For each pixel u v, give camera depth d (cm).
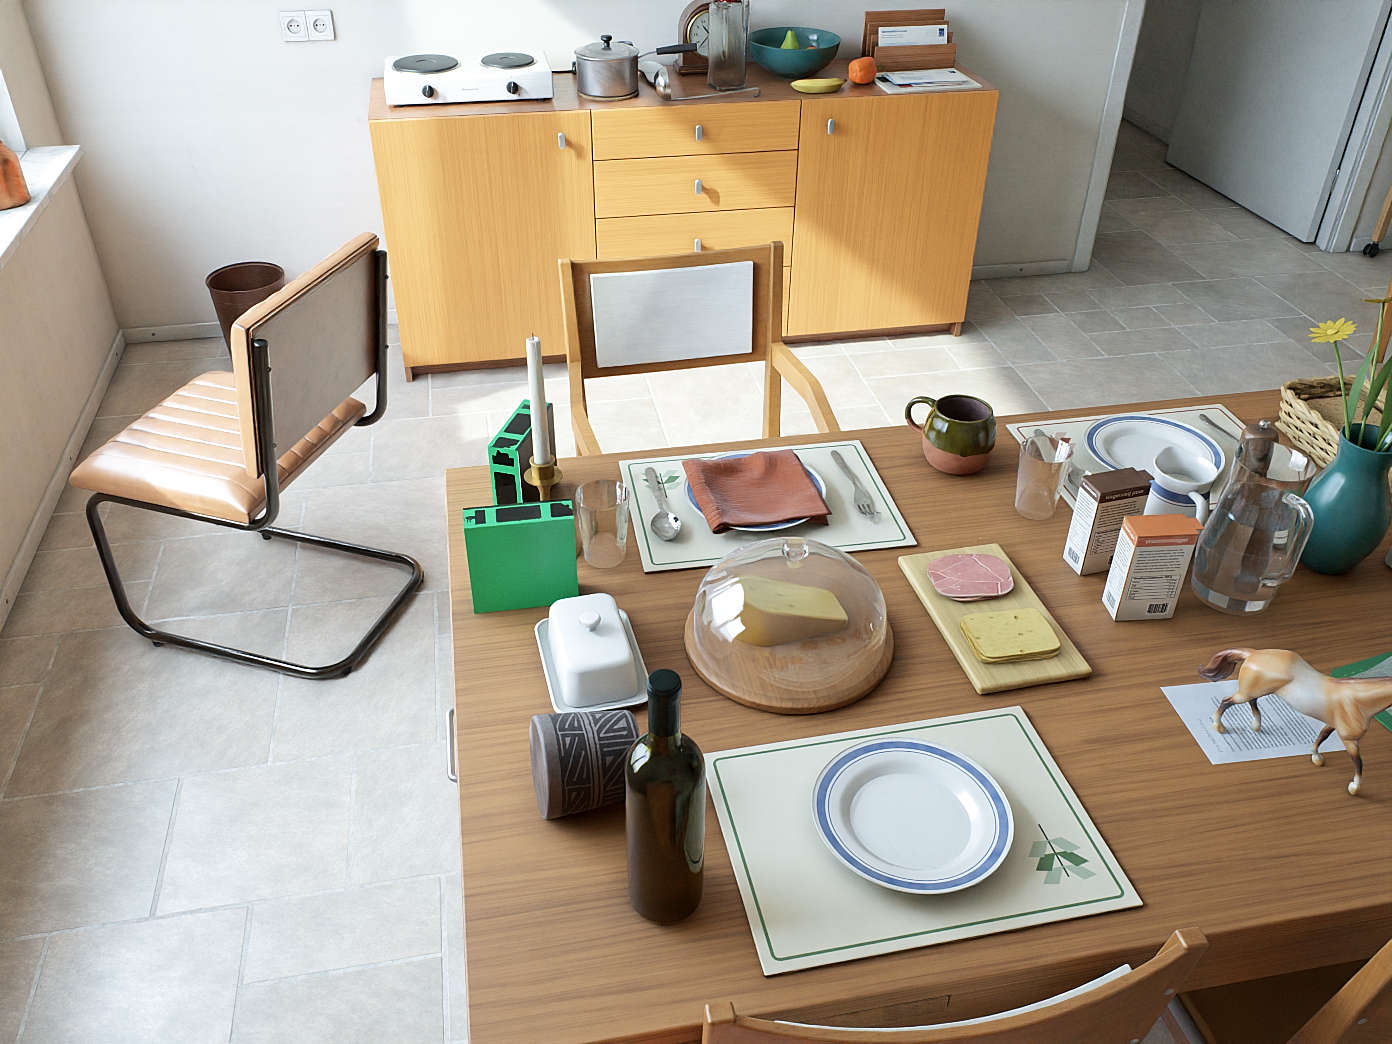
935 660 146.6
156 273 370.5
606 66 325.4
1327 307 410.7
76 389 332.6
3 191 275.8
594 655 137.6
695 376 365.7
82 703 246.0
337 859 213.8
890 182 352.3
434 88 323.1
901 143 346.1
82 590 276.7
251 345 204.4
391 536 295.3
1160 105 562.8
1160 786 130.0
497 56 337.2
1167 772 131.7
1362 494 153.1
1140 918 115.9
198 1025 187.1
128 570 283.1
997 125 396.6
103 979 193.7
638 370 235.0
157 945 199.0
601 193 337.2
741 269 227.7
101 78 336.3
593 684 137.2
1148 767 132.3
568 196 335.8
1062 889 118.1
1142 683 143.5
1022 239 423.0
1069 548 162.2
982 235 419.0
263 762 232.9
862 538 166.8
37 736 238.2
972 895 117.4
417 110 322.2
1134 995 100.7
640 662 143.9
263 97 347.4
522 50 353.9
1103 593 157.8
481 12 345.7
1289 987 142.9
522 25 349.9
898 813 125.0
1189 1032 140.4
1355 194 438.0
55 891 207.7
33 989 192.2
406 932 201.4
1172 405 199.8
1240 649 132.2
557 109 324.1
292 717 243.2
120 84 338.2
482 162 325.7
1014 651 144.2
